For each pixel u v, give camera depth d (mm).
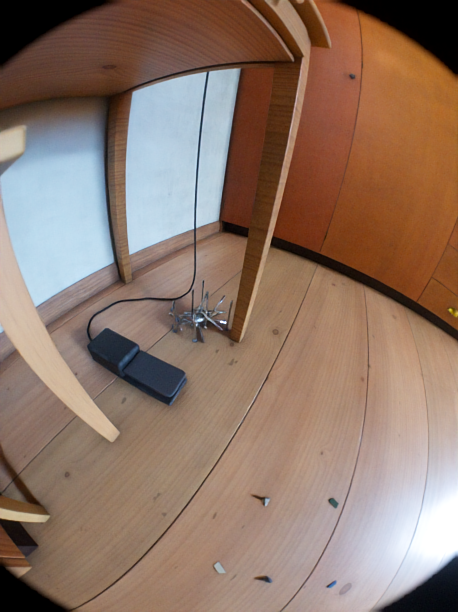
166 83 381
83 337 483
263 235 353
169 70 194
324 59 327
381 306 812
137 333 525
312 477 297
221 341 544
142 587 94
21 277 105
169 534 200
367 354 565
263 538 206
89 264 567
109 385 401
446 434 317
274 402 425
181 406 395
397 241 705
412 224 620
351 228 805
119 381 412
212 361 492
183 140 620
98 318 544
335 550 164
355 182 678
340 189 748
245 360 506
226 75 517
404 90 233
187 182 776
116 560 131
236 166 910
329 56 300
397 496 226
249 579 135
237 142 825
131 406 375
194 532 209
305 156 725
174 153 627
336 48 237
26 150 215
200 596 98
